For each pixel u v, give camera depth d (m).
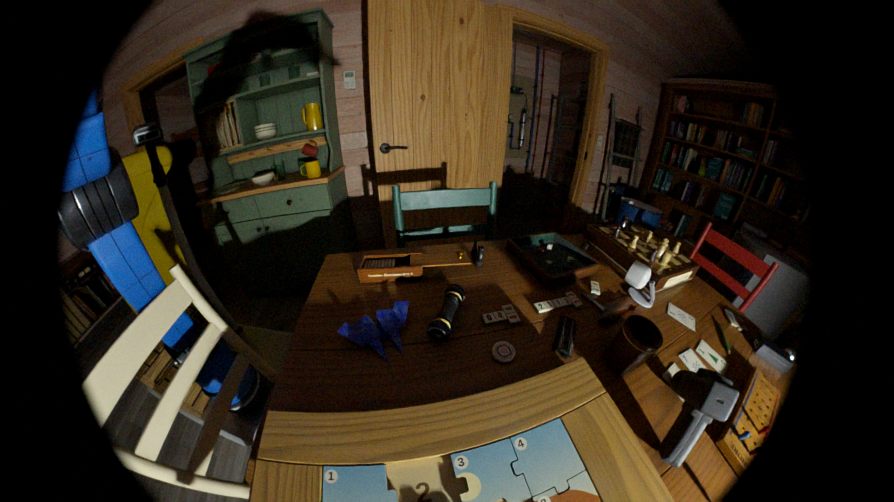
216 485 0.168
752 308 0.468
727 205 0.872
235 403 0.458
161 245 0.773
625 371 0.255
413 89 1.007
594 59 1.181
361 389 0.277
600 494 0.109
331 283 0.490
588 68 1.734
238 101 0.820
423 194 0.690
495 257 0.592
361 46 0.968
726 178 0.826
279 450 0.152
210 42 0.533
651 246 0.532
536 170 2.992
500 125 1.315
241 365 0.388
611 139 1.432
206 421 0.235
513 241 0.600
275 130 1.043
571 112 2.243
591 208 1.945
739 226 0.851
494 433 0.191
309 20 0.670
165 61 0.549
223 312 0.720
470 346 0.350
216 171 1.009
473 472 0.155
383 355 0.328
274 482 0.120
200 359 0.279
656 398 0.211
